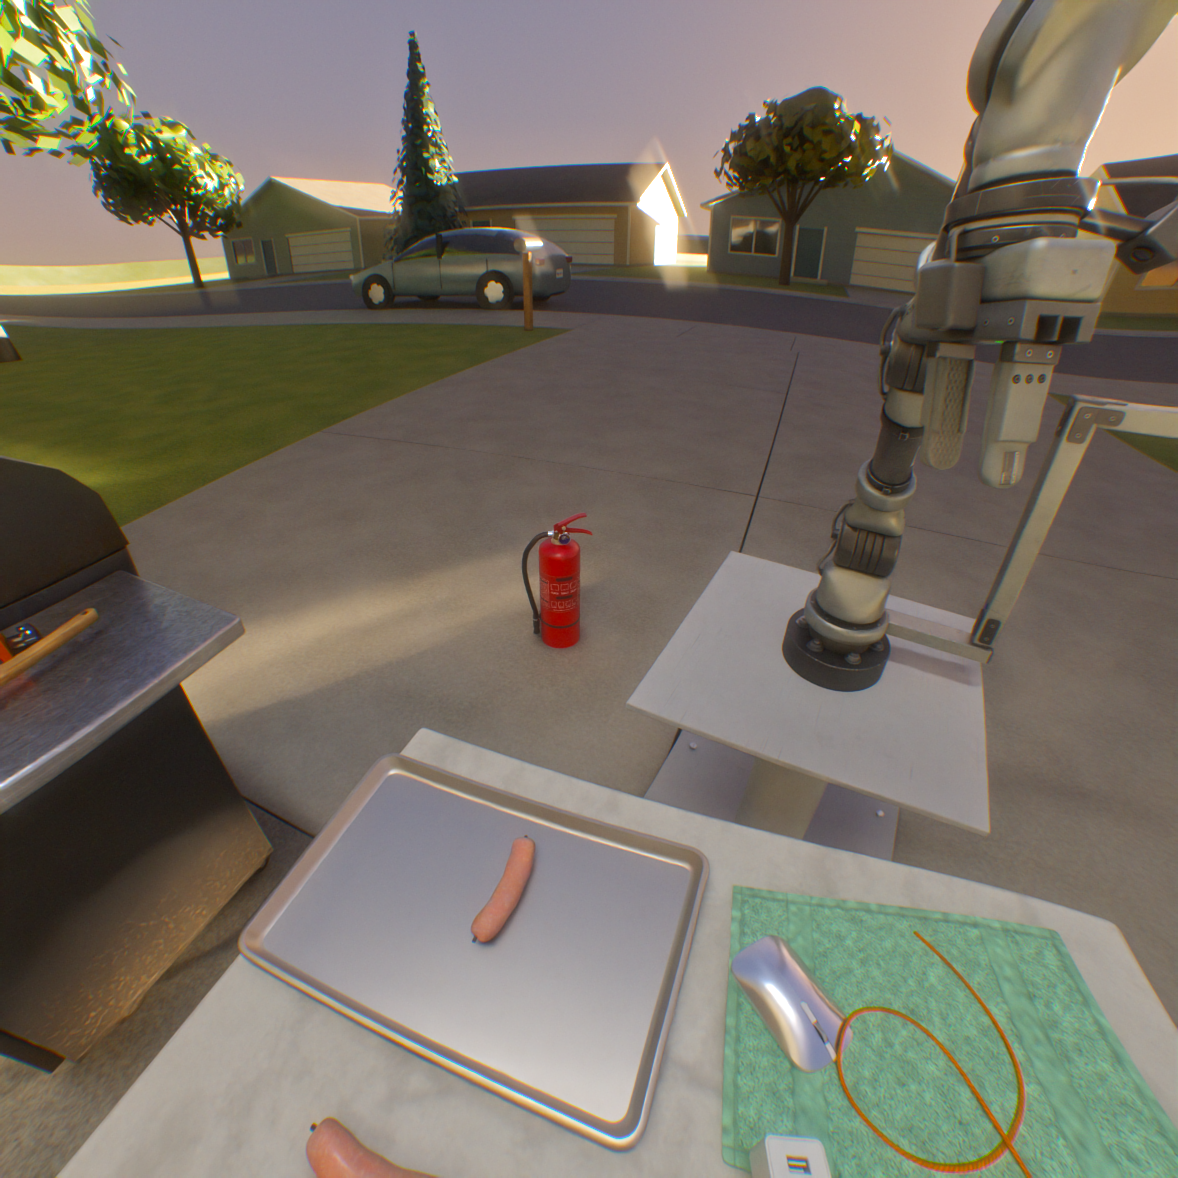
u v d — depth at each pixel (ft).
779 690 2.746
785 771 3.184
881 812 4.318
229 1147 1.152
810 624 2.772
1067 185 0.797
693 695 2.728
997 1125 1.164
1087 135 0.808
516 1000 1.435
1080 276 0.812
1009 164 0.838
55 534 2.139
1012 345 0.886
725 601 3.395
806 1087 1.233
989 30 0.837
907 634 2.705
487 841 1.888
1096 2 0.745
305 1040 1.322
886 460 2.103
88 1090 2.787
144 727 2.699
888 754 2.371
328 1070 1.269
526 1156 1.141
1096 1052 1.293
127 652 1.910
